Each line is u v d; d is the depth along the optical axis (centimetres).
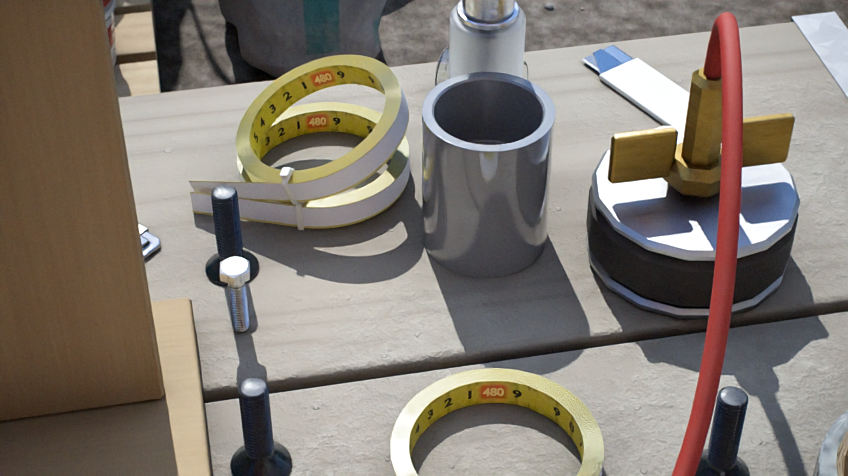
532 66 81.7
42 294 56.2
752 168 68.4
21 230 54.1
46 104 50.9
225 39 221.5
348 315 67.0
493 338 65.9
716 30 60.5
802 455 60.8
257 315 67.0
